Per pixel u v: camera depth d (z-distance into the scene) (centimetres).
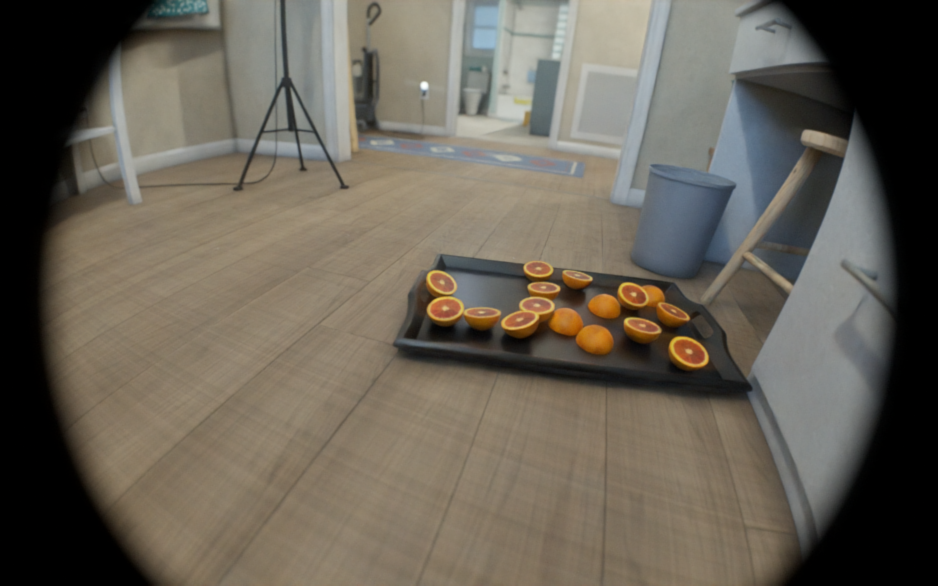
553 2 612.1
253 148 146.2
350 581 33.9
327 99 193.3
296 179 169.4
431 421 53.0
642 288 84.6
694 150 155.0
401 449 48.5
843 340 39.2
